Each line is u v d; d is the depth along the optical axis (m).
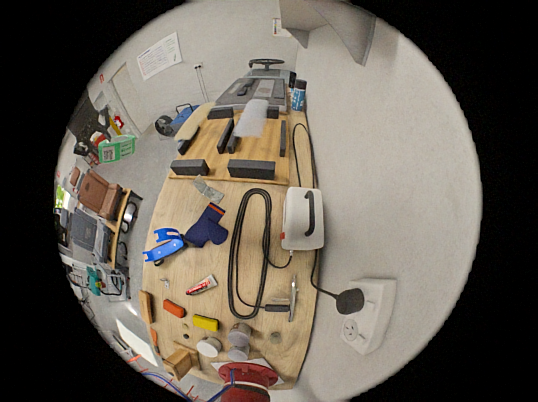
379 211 0.167
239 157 0.482
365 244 0.192
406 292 0.070
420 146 0.075
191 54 0.767
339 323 0.180
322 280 0.337
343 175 0.302
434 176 0.060
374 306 0.090
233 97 0.649
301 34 0.371
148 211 1.312
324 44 0.244
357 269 0.197
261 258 0.356
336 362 0.100
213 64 1.010
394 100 0.096
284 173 0.455
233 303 0.297
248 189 0.444
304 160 0.502
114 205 0.860
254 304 0.299
